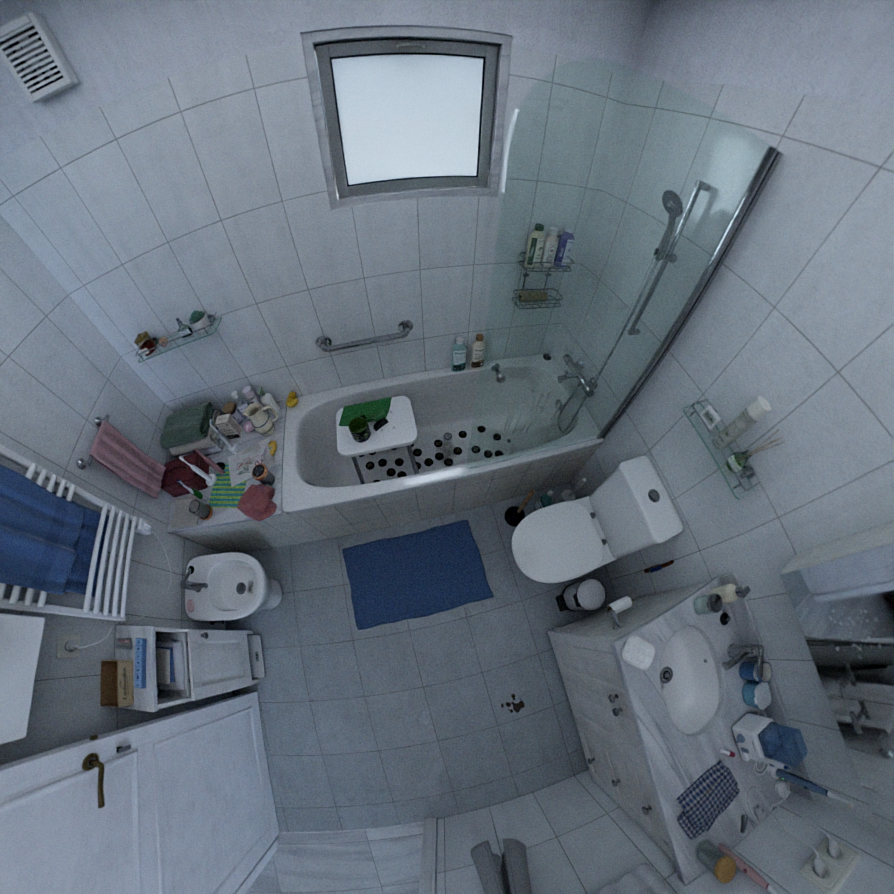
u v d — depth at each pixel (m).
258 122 0.530
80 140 0.319
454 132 0.754
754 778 0.388
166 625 0.936
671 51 0.381
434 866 0.554
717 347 0.736
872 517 0.315
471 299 1.389
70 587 0.508
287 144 0.623
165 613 0.960
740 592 0.659
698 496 0.925
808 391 0.462
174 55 0.287
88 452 0.746
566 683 1.181
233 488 1.301
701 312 0.759
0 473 0.348
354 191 0.865
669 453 1.059
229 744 0.804
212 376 1.303
